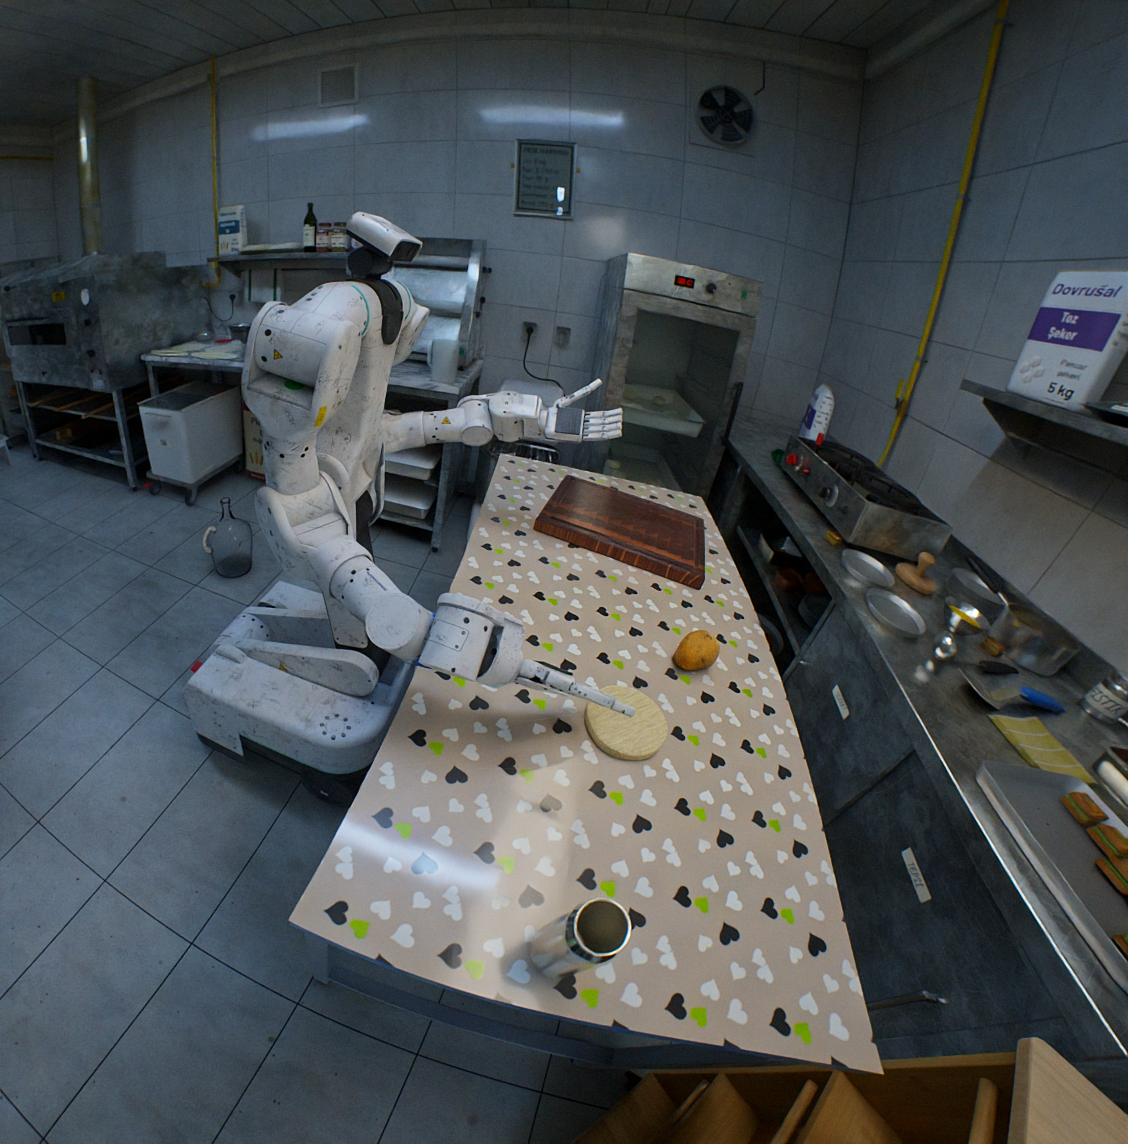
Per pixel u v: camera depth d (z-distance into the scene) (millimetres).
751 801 422
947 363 745
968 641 456
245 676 1204
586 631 774
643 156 1649
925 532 662
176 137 2689
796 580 1083
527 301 2270
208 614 1956
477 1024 533
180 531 2545
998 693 332
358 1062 578
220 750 1308
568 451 2510
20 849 975
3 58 1683
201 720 1258
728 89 1233
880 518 736
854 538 795
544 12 1482
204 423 2701
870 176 1004
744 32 1074
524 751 571
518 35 1602
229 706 1141
